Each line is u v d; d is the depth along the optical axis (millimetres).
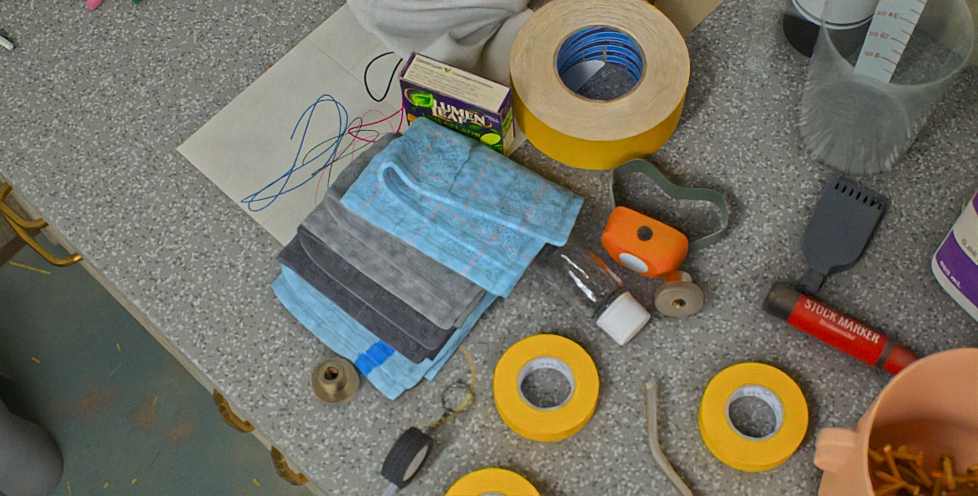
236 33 1043
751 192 956
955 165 960
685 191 937
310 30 1041
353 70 1020
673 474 842
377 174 908
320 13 1048
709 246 937
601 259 936
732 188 958
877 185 955
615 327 883
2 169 993
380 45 1030
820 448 737
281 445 881
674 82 948
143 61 1034
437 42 995
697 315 912
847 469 740
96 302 1940
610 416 881
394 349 885
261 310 928
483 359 904
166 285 940
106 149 997
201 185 978
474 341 910
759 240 938
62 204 976
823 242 921
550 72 955
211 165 985
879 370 887
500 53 1022
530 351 884
